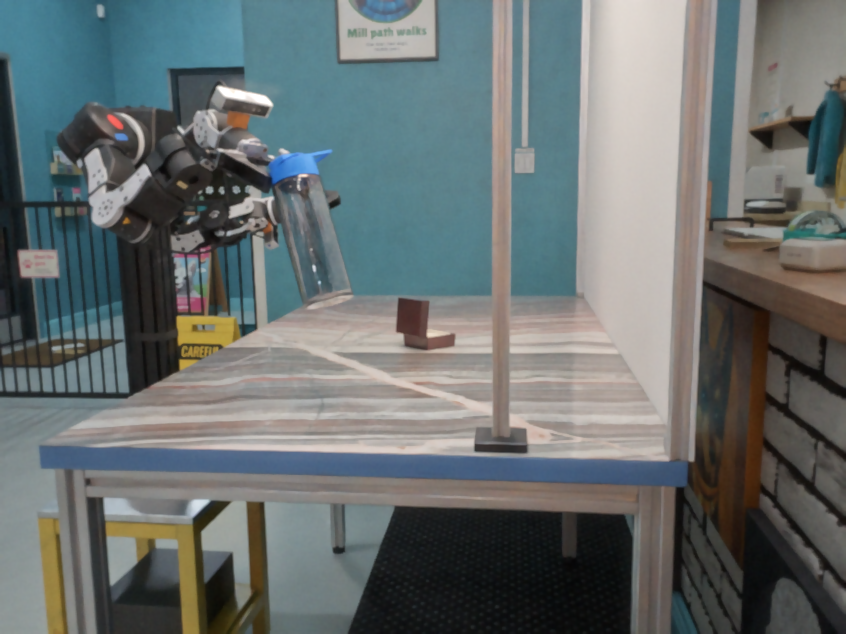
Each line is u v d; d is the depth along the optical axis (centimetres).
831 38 494.3
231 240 176.3
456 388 114.5
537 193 338.9
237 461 88.7
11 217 385.8
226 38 680.7
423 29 332.0
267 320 362.6
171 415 102.7
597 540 237.0
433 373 124.3
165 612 155.8
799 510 108.4
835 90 474.0
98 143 131.8
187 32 683.7
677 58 90.0
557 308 191.5
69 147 135.2
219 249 713.7
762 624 117.0
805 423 107.4
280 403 107.7
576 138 333.2
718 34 320.2
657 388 100.7
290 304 360.0
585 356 135.5
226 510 264.2
